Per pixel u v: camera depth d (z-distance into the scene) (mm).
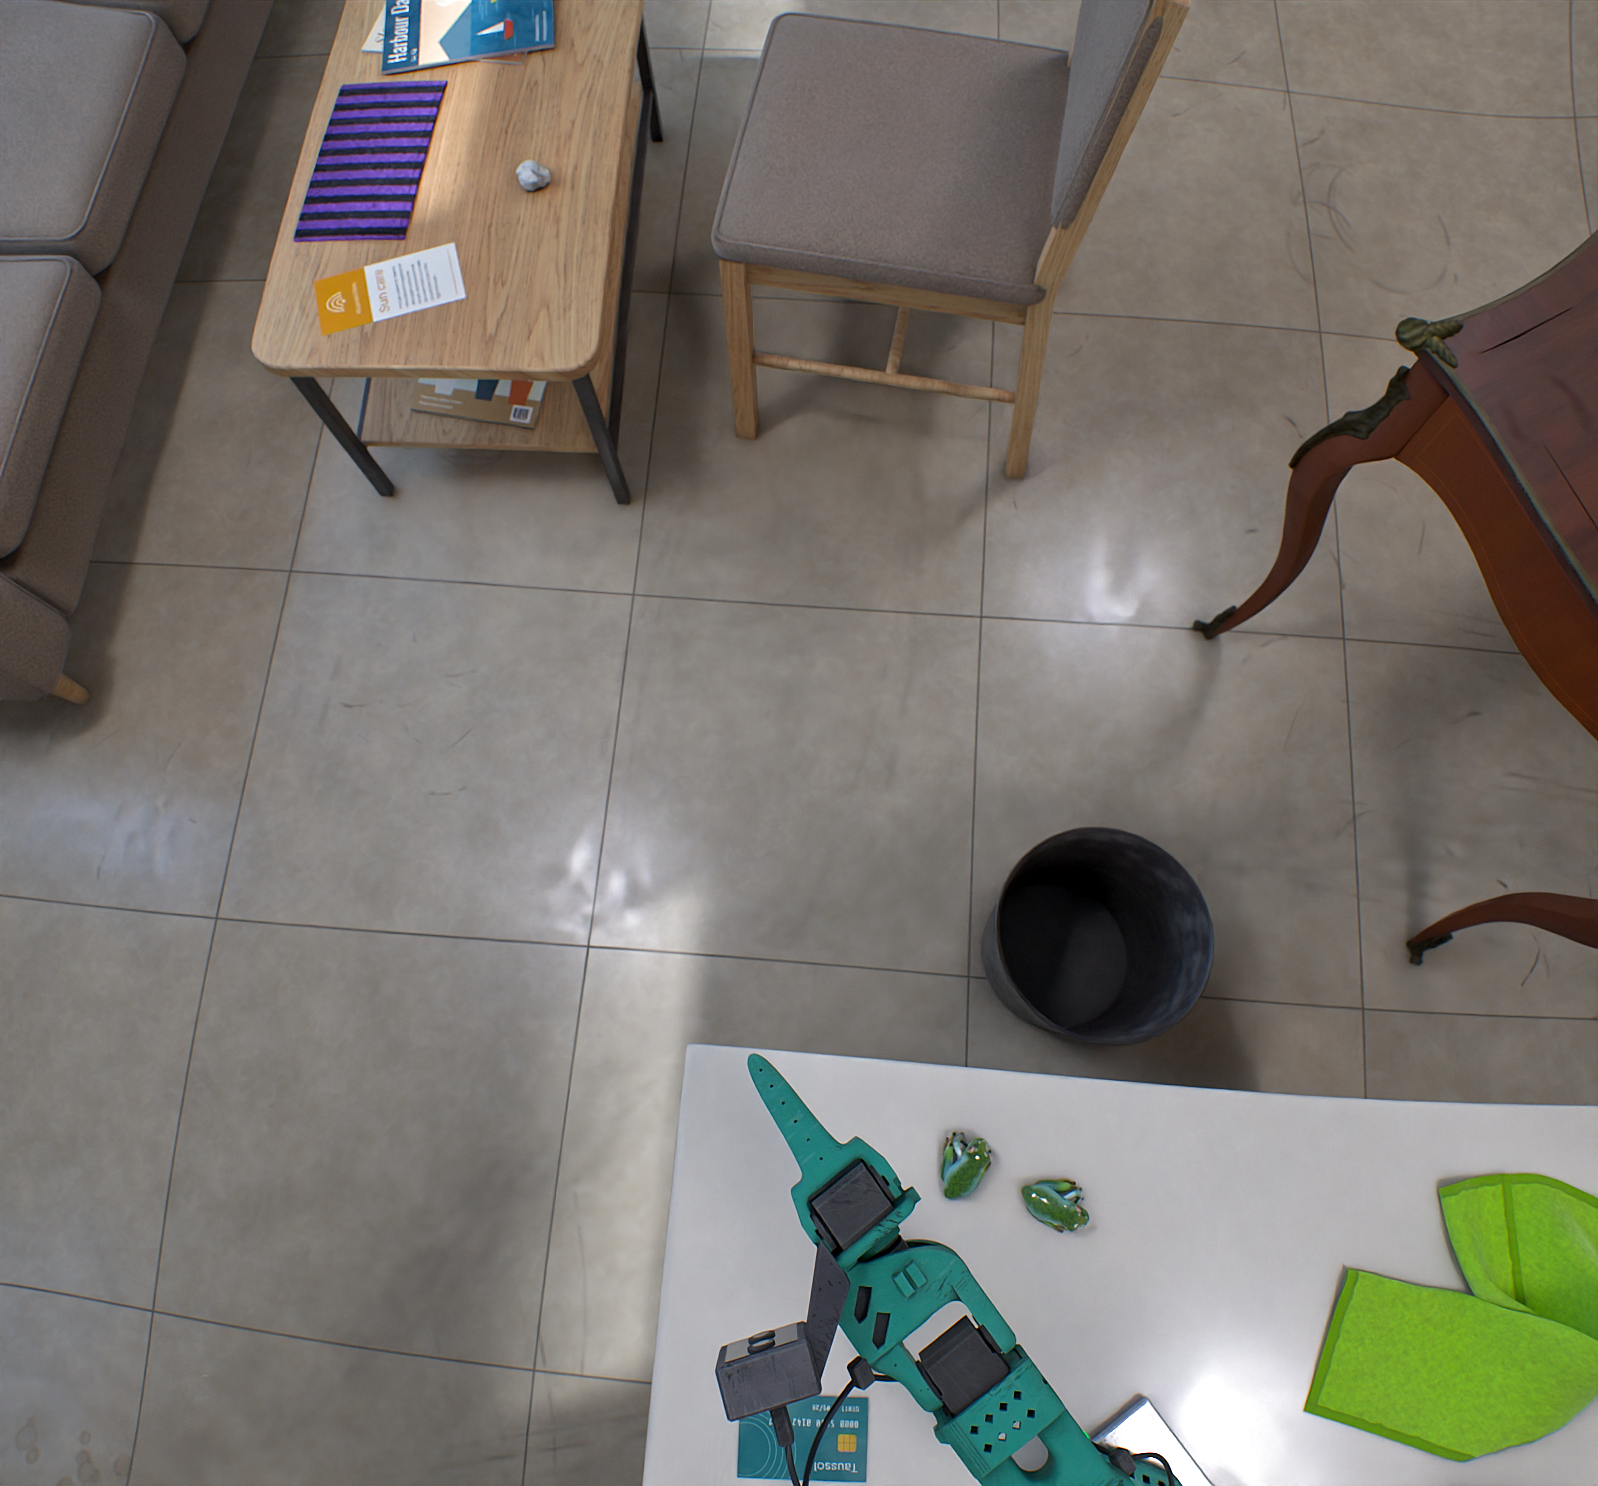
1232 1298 727
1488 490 1086
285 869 1744
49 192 1593
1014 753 1760
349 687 1823
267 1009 1687
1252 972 1659
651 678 1812
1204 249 2003
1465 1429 688
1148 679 1787
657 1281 1570
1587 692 1071
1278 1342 718
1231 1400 709
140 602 1876
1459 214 2019
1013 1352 510
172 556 1897
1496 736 1744
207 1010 1689
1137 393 1926
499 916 1715
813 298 1996
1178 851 1711
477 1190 1609
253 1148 1633
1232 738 1756
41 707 1831
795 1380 457
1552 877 1682
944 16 2172
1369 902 1682
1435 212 2021
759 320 1987
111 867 1753
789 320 1986
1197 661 1792
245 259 2062
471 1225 1597
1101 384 1933
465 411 1781
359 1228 1600
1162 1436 697
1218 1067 1625
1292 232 2010
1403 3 2168
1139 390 1927
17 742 1816
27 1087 1663
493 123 1604
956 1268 501
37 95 1635
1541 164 2050
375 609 1859
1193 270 1991
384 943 1709
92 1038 1682
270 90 2182
